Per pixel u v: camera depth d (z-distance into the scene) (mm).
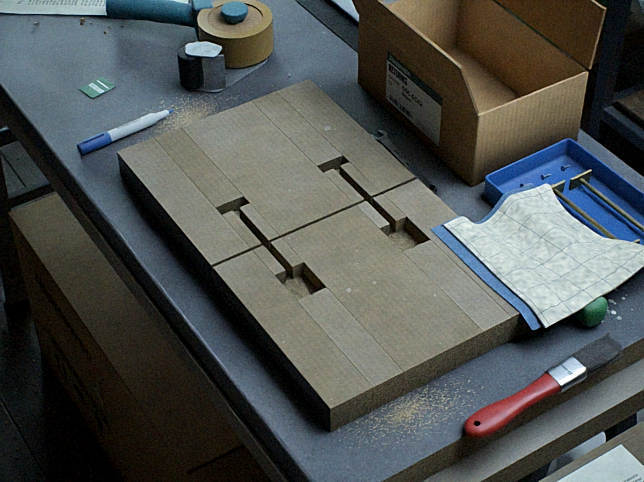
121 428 2007
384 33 1562
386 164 1500
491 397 1280
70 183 1570
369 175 1485
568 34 1526
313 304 1328
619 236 1452
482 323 1305
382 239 1402
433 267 1368
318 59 1730
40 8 1830
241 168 1497
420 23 1681
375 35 1595
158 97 1668
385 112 1639
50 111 1647
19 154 2853
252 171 1492
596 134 2627
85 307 1974
